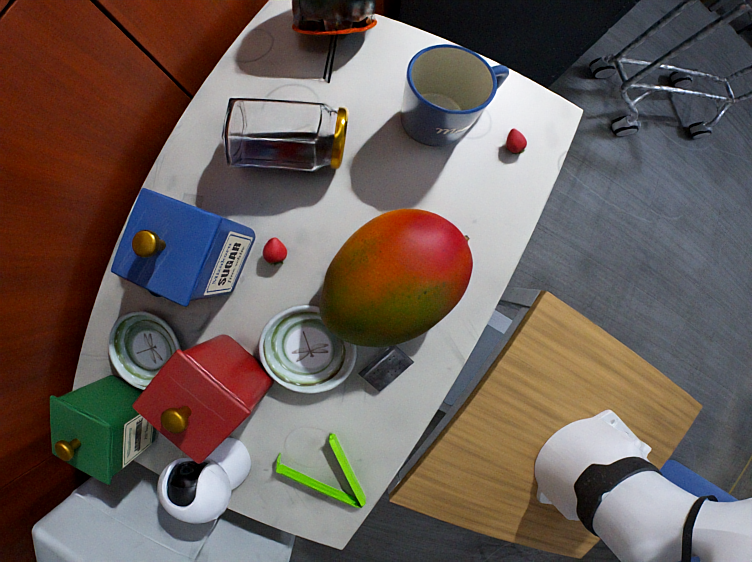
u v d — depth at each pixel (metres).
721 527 0.167
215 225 0.246
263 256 0.334
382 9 0.752
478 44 0.775
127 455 0.289
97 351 0.350
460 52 0.259
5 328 0.238
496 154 0.353
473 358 0.950
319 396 0.362
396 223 0.268
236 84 0.338
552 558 1.294
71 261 0.310
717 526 0.171
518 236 0.360
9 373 0.255
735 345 1.265
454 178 0.353
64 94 0.197
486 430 0.443
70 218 0.282
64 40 0.161
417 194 0.353
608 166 1.183
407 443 0.369
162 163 0.340
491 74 0.257
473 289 0.361
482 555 1.271
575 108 0.353
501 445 0.446
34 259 0.253
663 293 1.225
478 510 0.452
